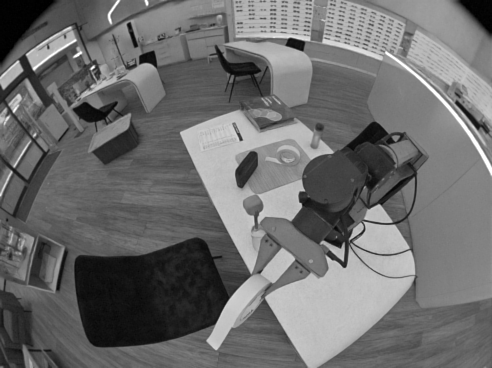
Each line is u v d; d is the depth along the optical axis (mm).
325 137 1891
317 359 498
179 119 2121
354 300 534
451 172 816
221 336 250
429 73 1212
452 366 723
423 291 1020
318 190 187
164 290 845
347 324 515
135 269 818
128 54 3067
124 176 1748
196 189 1622
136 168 1783
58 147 2373
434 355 862
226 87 2315
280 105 887
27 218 1608
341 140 1878
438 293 845
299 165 757
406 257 585
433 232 1027
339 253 602
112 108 1799
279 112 862
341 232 531
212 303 807
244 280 1294
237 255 1371
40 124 1775
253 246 598
